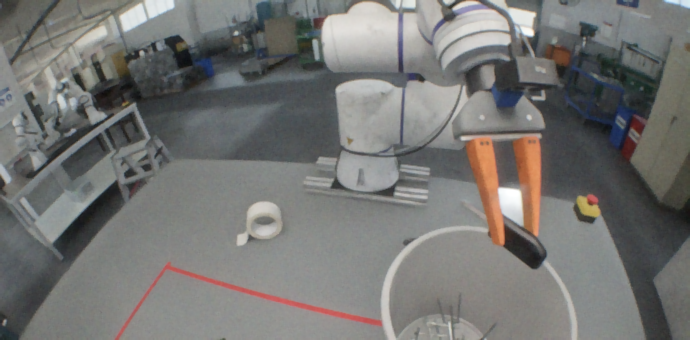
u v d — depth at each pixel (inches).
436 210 31.04
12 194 65.46
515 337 15.92
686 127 45.85
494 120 8.94
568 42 160.46
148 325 24.26
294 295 25.36
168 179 44.37
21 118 63.90
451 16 8.09
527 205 9.56
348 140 28.91
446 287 19.45
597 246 23.87
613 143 105.83
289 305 24.67
